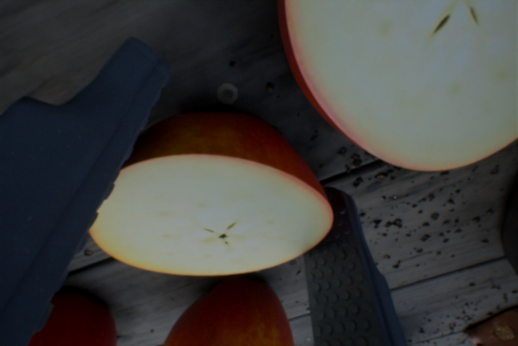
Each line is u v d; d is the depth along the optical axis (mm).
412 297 200
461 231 155
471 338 240
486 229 158
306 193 67
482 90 56
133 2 75
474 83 56
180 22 79
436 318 228
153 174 56
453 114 57
